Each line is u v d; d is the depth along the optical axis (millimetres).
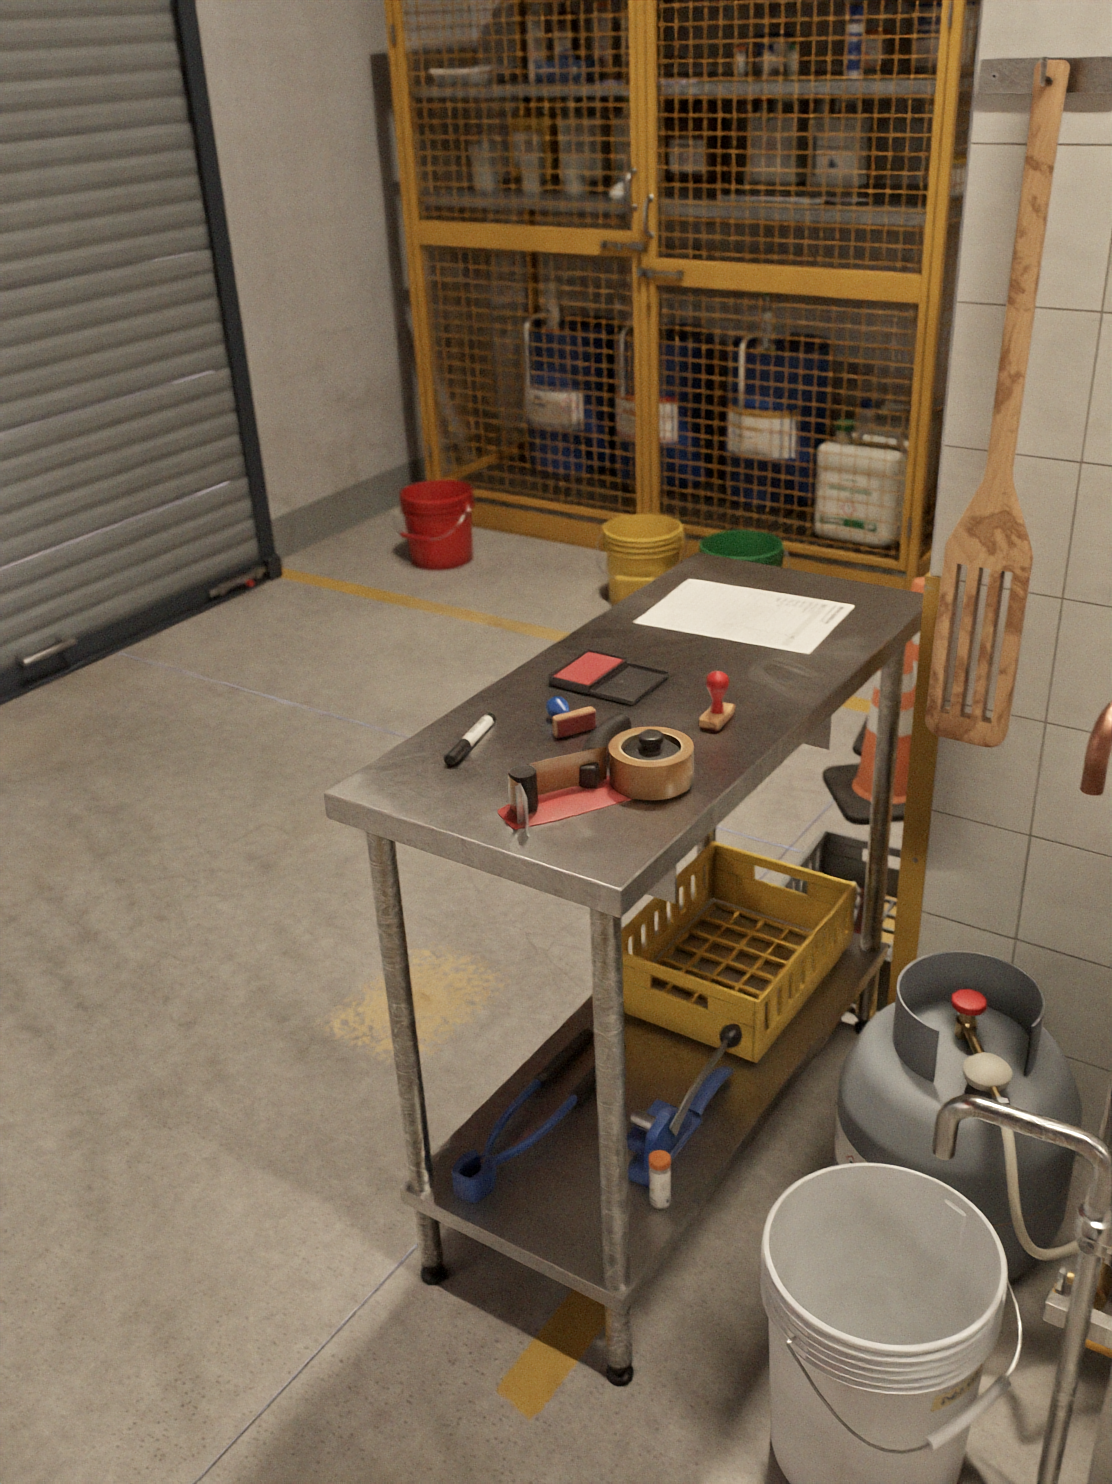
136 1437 1994
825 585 2351
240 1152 2487
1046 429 1916
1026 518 1984
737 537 4507
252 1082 2649
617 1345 1994
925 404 4228
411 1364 2083
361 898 3185
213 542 4777
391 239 5304
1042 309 1854
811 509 5087
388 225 5273
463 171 5204
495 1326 2137
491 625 4561
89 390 4239
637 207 4486
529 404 5513
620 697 1984
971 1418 1719
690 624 2226
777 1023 2366
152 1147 2507
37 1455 1975
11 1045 2775
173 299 4423
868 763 3420
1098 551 1946
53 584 4270
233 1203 2381
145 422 4433
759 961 2574
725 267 4404
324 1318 2163
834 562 4632
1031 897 2237
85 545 4336
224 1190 2408
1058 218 1797
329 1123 2543
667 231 5290
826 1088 2571
